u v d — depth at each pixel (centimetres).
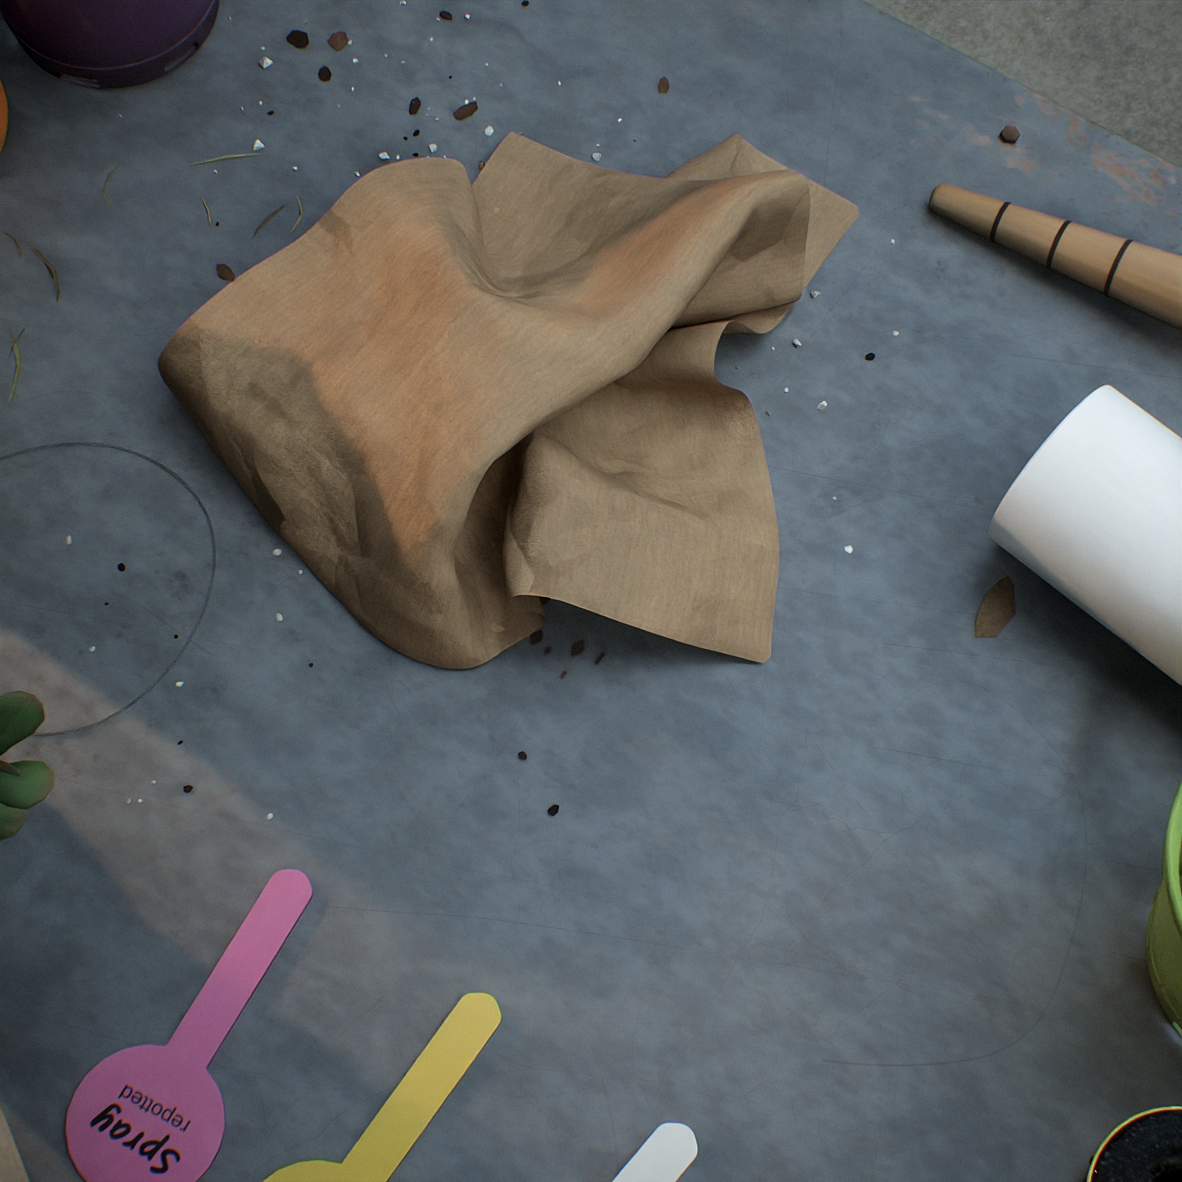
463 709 86.6
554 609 88.2
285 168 96.0
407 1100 80.7
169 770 85.7
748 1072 81.2
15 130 96.8
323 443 85.9
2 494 90.2
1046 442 83.2
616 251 90.0
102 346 92.8
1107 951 82.9
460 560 87.6
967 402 91.6
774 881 83.9
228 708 86.7
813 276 93.9
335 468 86.0
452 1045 81.4
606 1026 81.9
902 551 89.1
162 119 97.0
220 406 87.8
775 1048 81.6
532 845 84.5
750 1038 81.7
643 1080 81.1
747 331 91.1
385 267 87.0
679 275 85.5
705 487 88.9
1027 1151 80.1
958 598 88.3
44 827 84.9
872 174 95.8
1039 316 93.1
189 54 98.3
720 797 85.2
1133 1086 81.0
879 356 92.4
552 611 88.2
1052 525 83.4
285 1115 80.7
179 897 83.8
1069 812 84.9
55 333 93.0
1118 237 92.1
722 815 84.9
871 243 94.5
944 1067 81.3
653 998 82.3
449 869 84.2
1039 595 88.3
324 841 84.6
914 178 95.7
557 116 97.0
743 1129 80.5
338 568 87.5
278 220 95.0
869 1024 81.9
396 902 83.7
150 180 95.8
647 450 90.4
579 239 92.5
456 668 87.0
